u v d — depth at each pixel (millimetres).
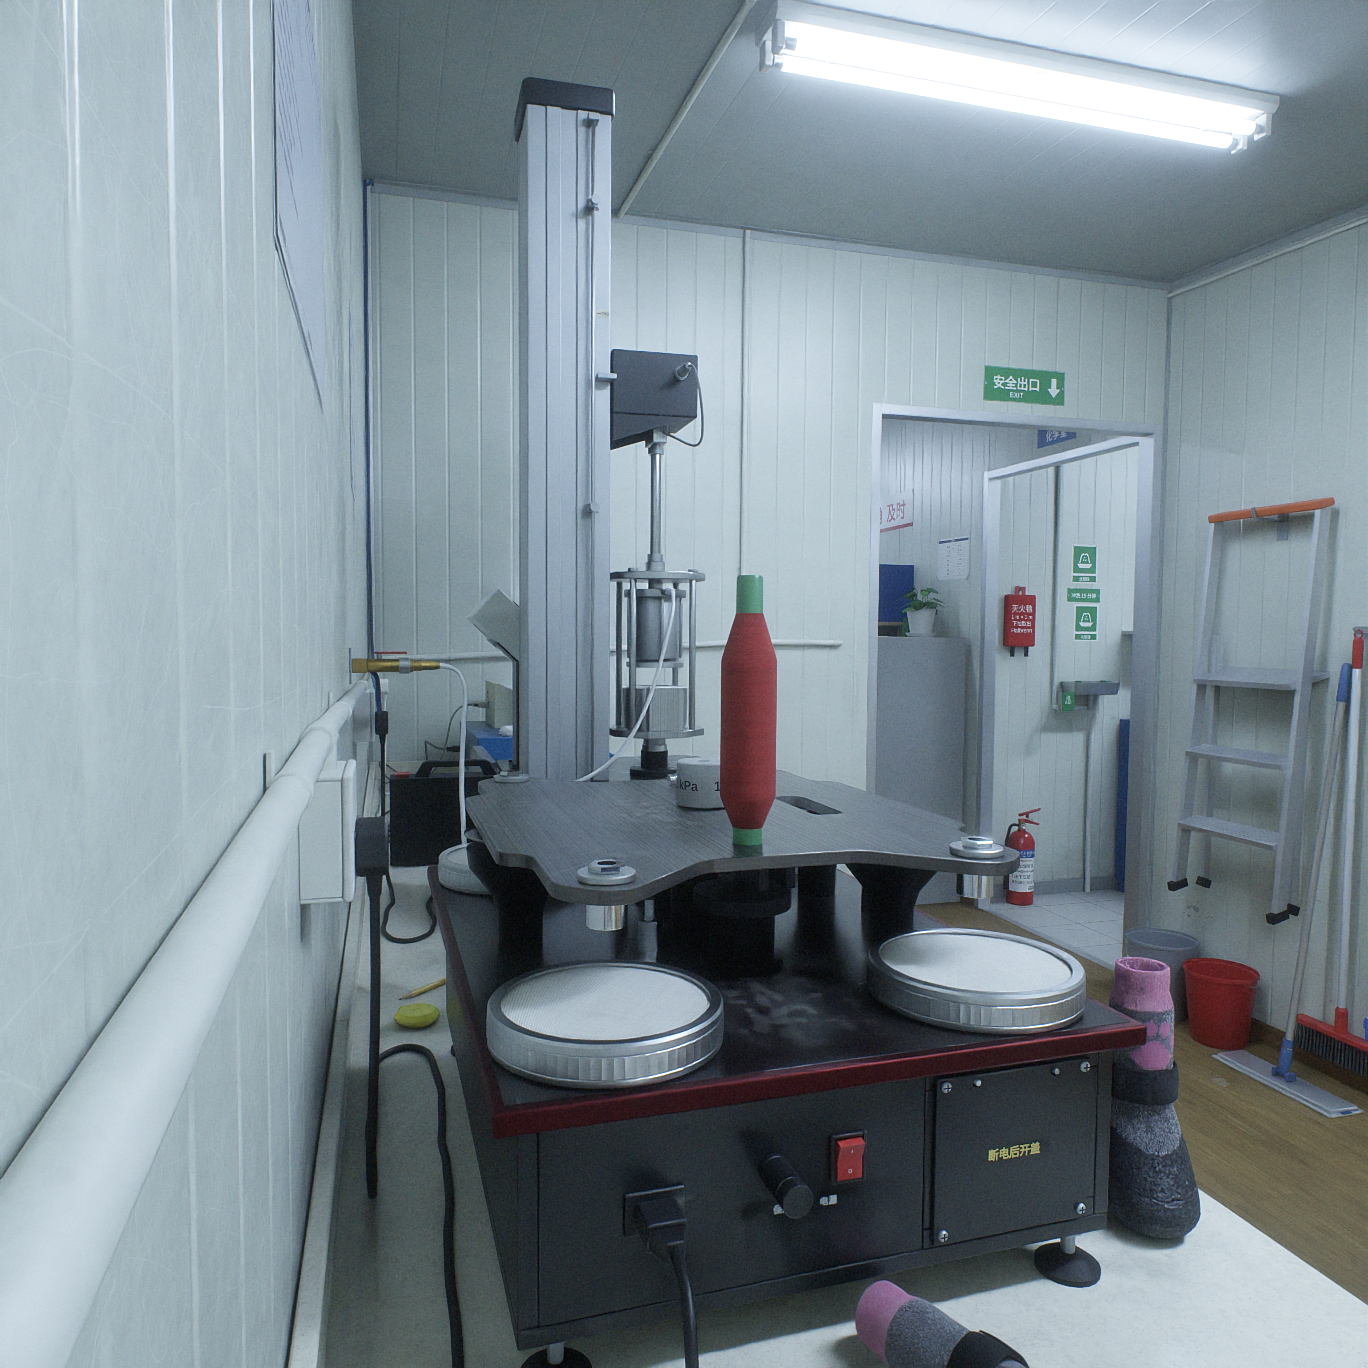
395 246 2903
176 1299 275
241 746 405
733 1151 600
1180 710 3626
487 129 2543
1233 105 2300
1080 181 2800
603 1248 578
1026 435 4483
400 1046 1050
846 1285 680
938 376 3413
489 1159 690
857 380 3331
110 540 216
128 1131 156
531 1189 563
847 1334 633
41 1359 112
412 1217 755
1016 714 5057
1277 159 2645
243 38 431
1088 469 5095
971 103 2214
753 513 3255
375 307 2897
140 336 245
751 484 3248
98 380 208
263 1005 467
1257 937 3313
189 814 299
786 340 3253
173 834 276
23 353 165
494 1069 600
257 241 472
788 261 3240
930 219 3092
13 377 161
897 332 3362
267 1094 479
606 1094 569
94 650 204
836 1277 626
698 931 863
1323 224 3051
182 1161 284
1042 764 5117
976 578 4875
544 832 786
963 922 4644
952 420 3458
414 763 2979
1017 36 2094
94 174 207
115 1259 215
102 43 214
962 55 2108
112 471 218
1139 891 3764
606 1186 577
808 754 3357
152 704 253
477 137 2588
